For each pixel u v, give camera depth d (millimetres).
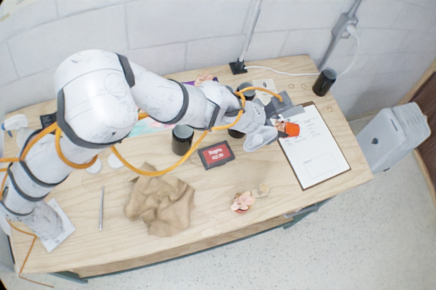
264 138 738
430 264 1849
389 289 1733
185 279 1620
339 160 1109
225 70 1219
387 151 1635
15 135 942
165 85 468
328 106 1224
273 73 1254
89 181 927
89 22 825
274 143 1101
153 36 980
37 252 783
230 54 1197
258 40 1174
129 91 359
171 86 479
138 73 422
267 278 1692
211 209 955
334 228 1897
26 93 952
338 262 1793
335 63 1502
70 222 846
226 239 1589
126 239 867
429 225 2010
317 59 1420
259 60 1275
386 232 1935
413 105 1699
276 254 1767
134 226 890
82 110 314
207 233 918
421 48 1632
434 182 2200
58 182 443
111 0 789
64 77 323
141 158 994
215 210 956
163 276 1607
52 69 920
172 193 916
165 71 1158
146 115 522
